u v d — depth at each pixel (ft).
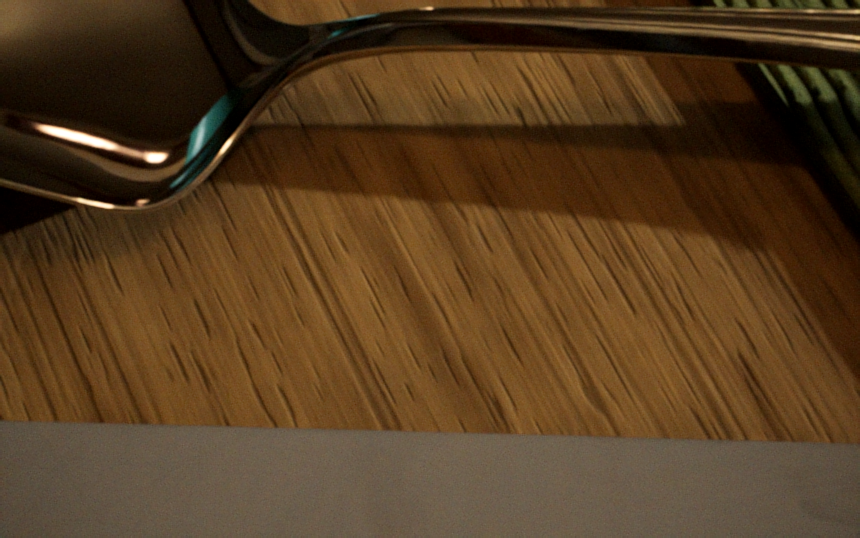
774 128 0.787
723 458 0.236
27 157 0.719
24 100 0.744
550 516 0.221
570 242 0.747
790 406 0.720
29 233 0.723
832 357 0.733
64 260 0.719
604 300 0.735
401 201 0.748
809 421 0.717
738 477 0.231
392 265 0.733
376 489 0.225
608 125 0.778
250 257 0.728
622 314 0.733
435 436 0.238
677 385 0.719
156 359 0.702
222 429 0.237
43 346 0.699
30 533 0.212
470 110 0.774
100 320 0.708
